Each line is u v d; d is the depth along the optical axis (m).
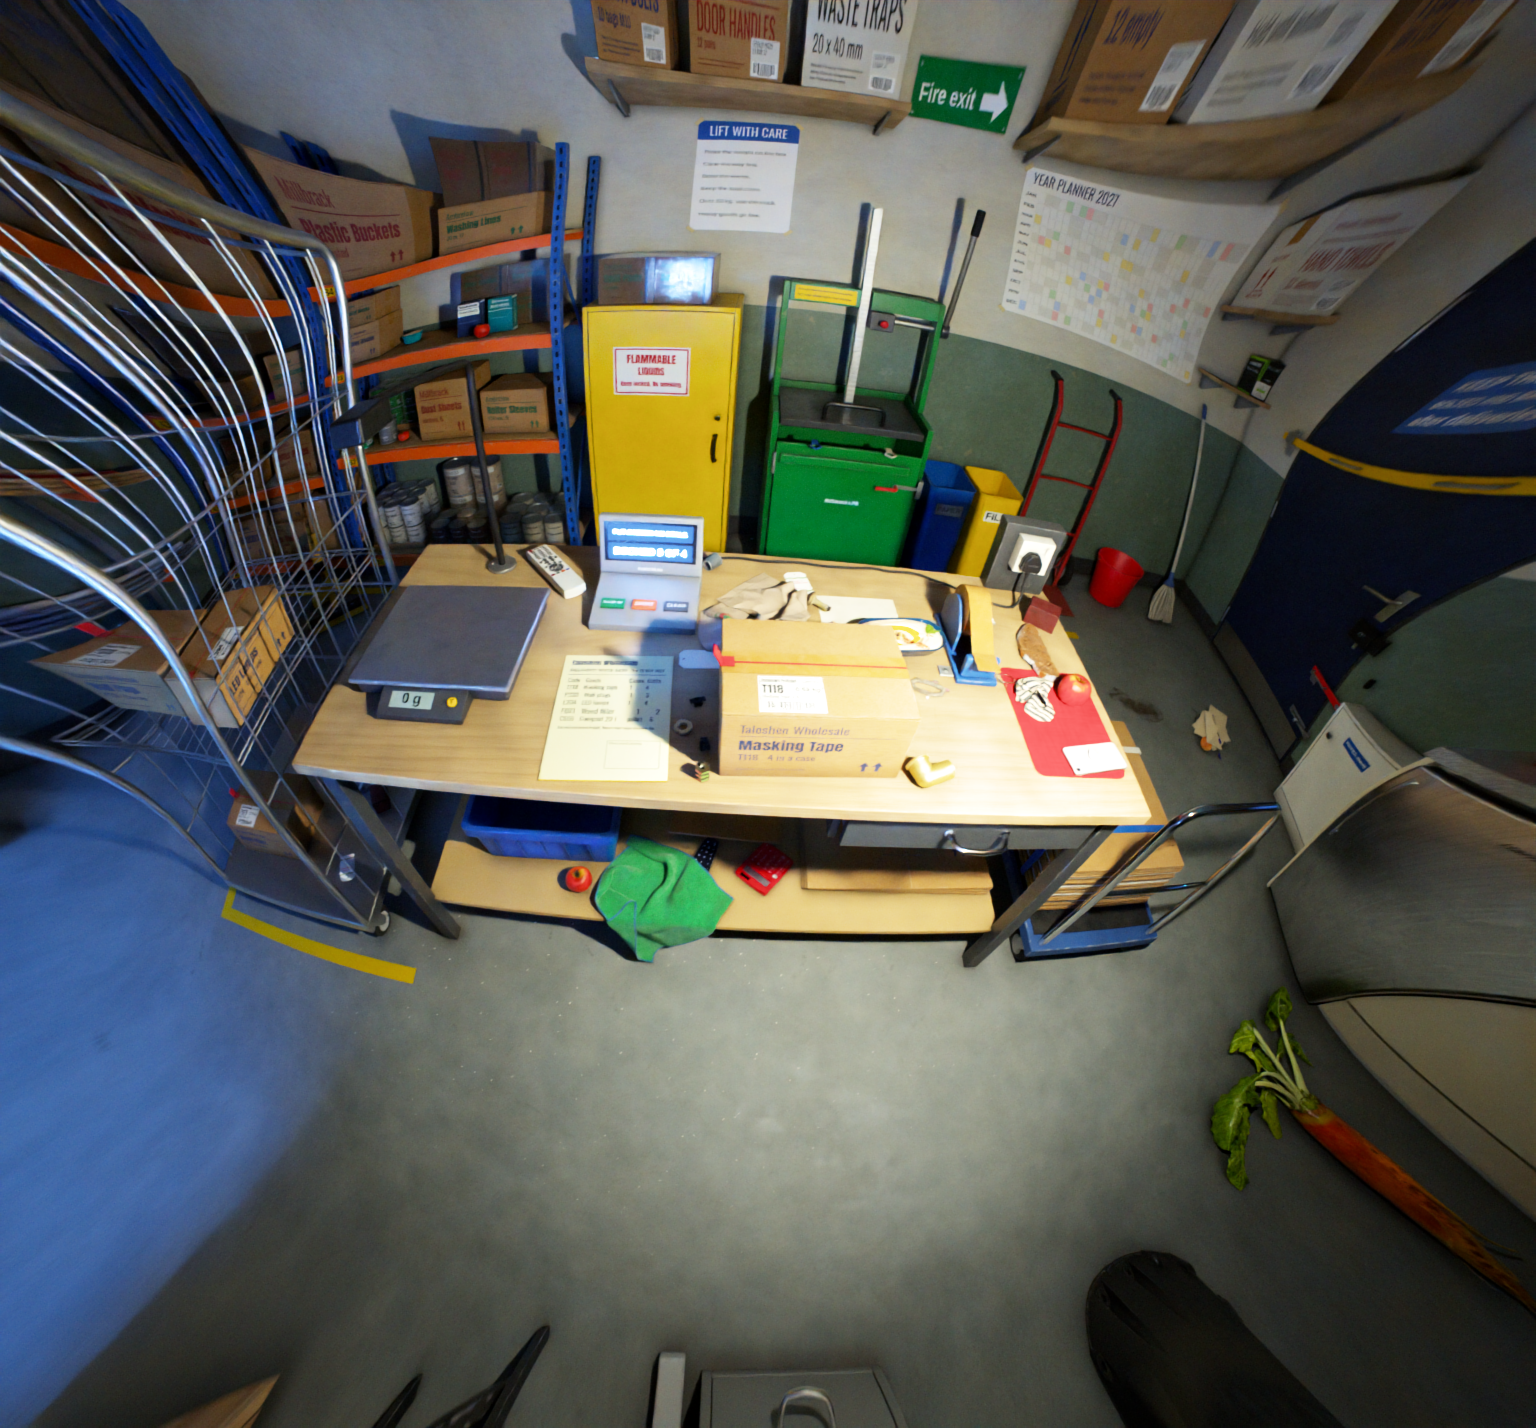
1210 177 1.546
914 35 1.347
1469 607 1.425
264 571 2.569
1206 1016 1.458
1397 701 1.557
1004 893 1.790
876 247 1.800
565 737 0.982
